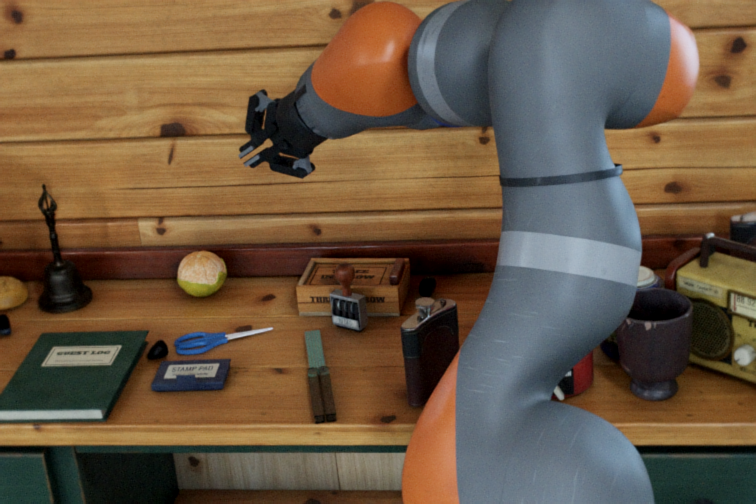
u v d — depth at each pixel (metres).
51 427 1.952
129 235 2.327
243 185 2.263
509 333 1.387
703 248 1.875
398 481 2.436
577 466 1.344
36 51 2.217
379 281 2.159
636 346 1.822
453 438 1.391
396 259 2.184
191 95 2.212
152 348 2.080
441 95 1.578
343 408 1.922
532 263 1.384
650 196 2.177
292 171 1.948
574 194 1.372
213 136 2.241
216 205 2.284
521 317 1.383
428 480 1.403
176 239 2.318
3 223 2.354
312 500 2.437
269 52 2.167
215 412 1.942
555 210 1.376
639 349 1.822
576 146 1.368
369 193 2.239
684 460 1.848
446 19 1.574
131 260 2.322
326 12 2.128
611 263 1.379
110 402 1.952
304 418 1.908
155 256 2.313
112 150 2.269
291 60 2.166
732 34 2.059
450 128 2.181
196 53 2.187
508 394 1.389
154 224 2.312
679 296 1.862
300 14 2.135
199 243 2.315
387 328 2.112
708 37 2.065
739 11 2.044
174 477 2.482
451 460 1.386
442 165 2.203
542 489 1.340
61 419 1.957
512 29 1.382
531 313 1.379
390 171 2.219
